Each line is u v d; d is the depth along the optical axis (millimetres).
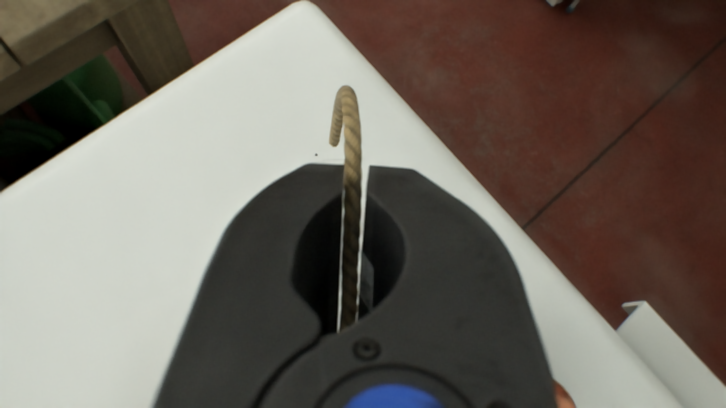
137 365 262
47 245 272
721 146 1352
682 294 1226
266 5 1291
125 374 260
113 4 316
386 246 129
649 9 1442
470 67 1318
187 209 286
